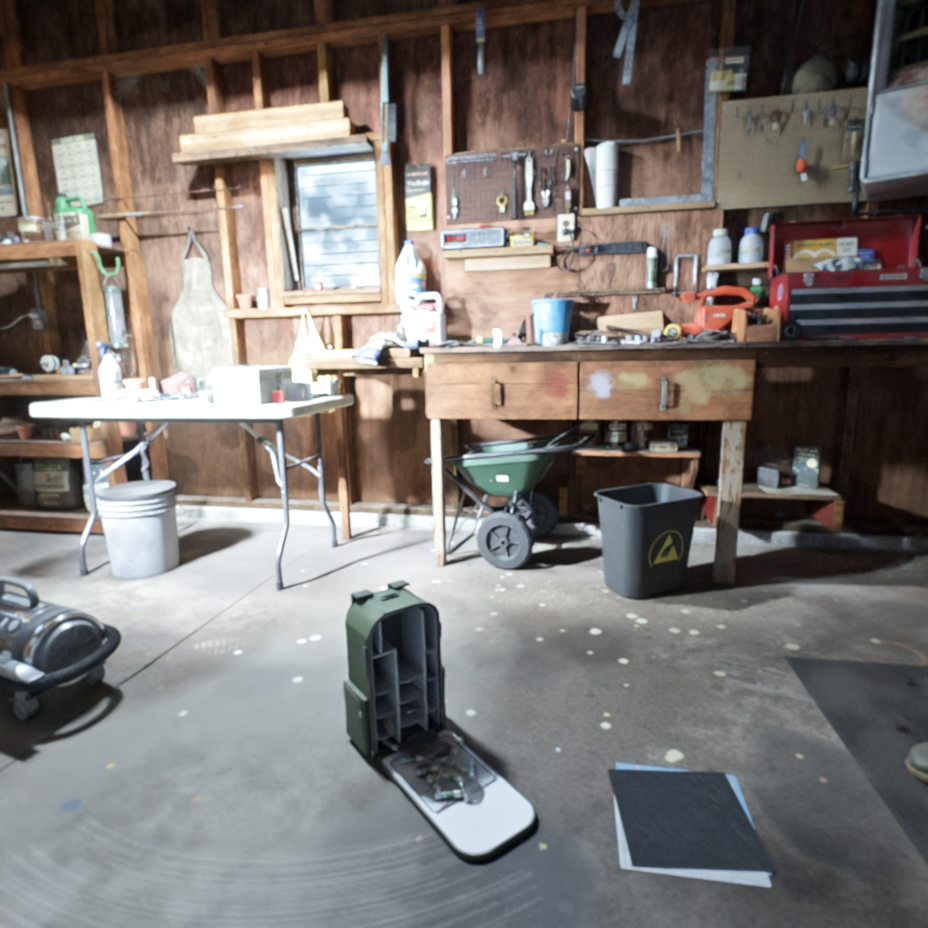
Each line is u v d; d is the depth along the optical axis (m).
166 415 2.271
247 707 1.577
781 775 1.293
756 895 1.013
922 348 2.040
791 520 2.827
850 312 2.189
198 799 1.254
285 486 2.369
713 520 2.644
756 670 1.712
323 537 3.015
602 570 2.500
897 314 2.159
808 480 2.636
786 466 2.819
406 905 1.006
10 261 3.048
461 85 2.798
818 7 2.454
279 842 1.141
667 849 1.104
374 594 1.424
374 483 3.282
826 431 2.754
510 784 1.260
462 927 0.966
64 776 1.331
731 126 2.519
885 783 1.259
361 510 3.232
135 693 1.653
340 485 2.913
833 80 2.424
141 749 1.417
